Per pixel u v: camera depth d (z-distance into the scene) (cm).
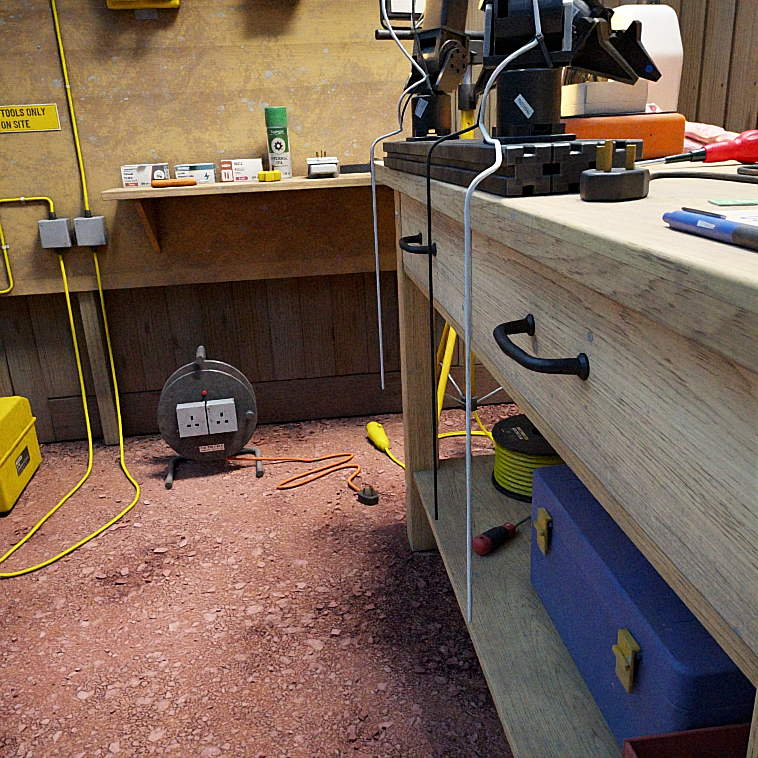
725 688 72.7
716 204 48.1
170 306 233.7
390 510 189.6
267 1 201.7
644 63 92.1
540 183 60.4
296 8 203.0
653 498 45.2
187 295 233.6
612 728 90.4
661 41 124.7
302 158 216.0
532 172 60.0
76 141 206.6
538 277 63.8
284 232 222.2
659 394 43.4
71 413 241.3
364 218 223.7
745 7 131.0
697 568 40.6
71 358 236.0
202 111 208.7
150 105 206.7
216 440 211.3
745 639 36.4
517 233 54.5
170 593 159.9
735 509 36.4
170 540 181.2
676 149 96.8
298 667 135.8
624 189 53.0
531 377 68.2
